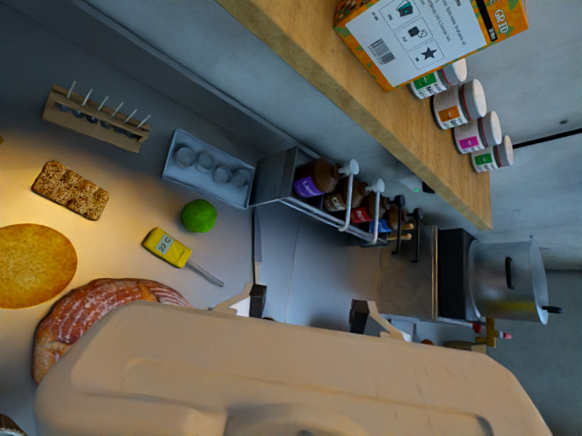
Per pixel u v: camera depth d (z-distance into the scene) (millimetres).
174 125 621
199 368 127
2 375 411
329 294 891
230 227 685
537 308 825
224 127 701
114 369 120
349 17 255
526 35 415
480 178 550
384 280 1076
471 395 129
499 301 883
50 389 103
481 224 548
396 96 342
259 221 744
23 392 422
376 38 268
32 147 460
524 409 126
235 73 556
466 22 242
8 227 429
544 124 575
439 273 972
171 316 153
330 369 133
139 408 97
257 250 724
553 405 1494
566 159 672
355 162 599
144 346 133
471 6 230
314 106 615
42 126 471
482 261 926
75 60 513
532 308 835
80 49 520
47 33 491
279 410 99
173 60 546
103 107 490
